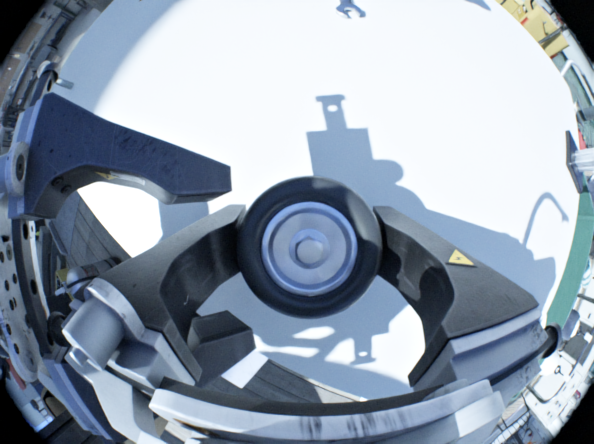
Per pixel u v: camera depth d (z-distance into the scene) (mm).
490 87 110
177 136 136
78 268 727
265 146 131
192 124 135
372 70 121
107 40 140
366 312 132
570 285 292
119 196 144
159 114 137
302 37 124
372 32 118
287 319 137
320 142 128
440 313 55
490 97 111
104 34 141
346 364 136
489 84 110
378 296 131
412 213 126
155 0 131
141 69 137
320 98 126
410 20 113
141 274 57
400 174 125
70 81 151
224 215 97
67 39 1136
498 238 119
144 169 56
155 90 136
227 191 73
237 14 126
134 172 54
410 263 78
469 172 120
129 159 52
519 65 99
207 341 65
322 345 136
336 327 134
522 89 103
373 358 134
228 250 93
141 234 144
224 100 132
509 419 852
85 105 146
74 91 149
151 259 64
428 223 125
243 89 130
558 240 108
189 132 135
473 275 53
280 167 131
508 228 118
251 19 125
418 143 122
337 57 123
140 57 136
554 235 109
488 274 52
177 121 136
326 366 137
